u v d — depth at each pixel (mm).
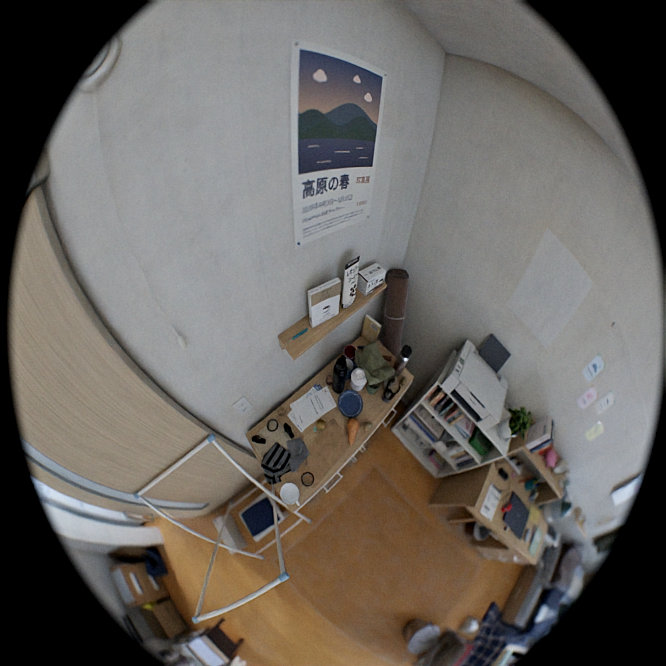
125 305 238
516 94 223
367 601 770
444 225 887
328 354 1150
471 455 969
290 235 518
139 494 349
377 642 449
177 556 685
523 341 722
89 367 155
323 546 1099
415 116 525
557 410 564
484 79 291
